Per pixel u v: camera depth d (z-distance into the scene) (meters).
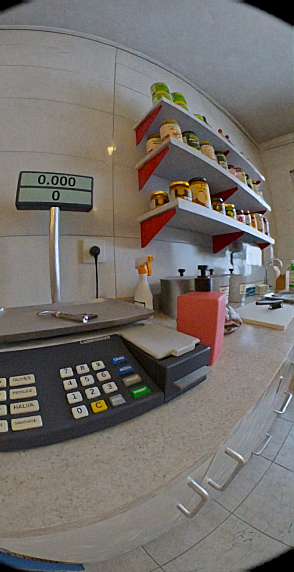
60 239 0.545
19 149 0.421
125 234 0.667
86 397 0.161
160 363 0.190
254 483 0.373
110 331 0.290
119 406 0.158
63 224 0.544
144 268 0.608
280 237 1.755
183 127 0.601
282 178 1.522
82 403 0.154
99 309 0.394
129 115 0.621
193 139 0.542
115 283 0.663
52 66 0.360
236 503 0.299
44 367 0.188
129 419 0.159
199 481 0.149
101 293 0.635
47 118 0.442
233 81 0.741
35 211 0.490
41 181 0.372
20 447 0.098
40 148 0.460
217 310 0.261
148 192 0.708
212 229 0.789
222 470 0.207
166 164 0.617
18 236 0.472
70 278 0.574
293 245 1.611
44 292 0.531
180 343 0.225
